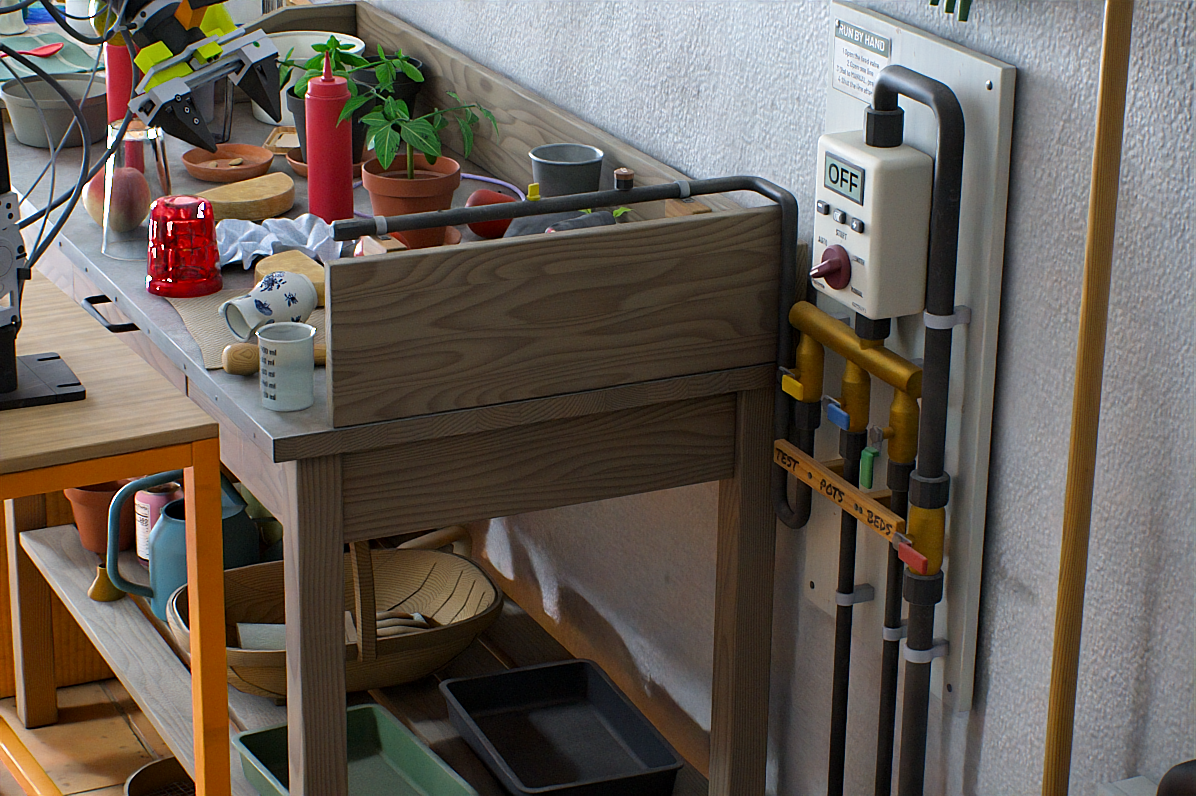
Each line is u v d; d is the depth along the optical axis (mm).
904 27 2657
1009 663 2683
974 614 2701
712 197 3020
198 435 2805
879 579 2835
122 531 3785
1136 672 2493
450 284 2705
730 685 3042
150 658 3493
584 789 3112
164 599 3580
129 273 3143
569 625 3619
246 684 3333
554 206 2794
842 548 2818
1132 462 2457
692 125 3115
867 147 2639
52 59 3902
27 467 2725
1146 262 2397
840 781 2908
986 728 2734
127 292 3080
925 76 2572
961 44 2610
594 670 3375
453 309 2715
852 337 2742
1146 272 2399
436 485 2807
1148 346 2413
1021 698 2671
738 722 3057
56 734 3959
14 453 2724
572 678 3394
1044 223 2526
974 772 2764
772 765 3156
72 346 3018
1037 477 2592
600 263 2771
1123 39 2276
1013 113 2545
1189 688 2421
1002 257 2578
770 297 2873
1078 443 2399
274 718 3346
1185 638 2417
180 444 2802
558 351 2782
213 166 3526
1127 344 2440
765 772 3097
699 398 2913
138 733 3970
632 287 2796
